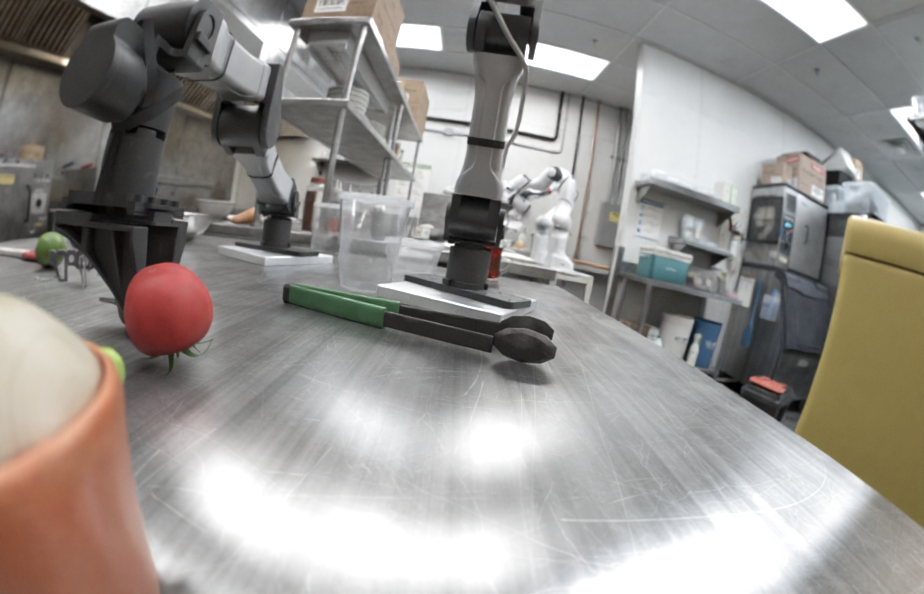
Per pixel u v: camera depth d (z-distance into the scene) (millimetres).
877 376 624
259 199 623
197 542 81
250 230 1133
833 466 171
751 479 165
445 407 222
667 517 136
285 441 152
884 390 598
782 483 158
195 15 178
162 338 163
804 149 2867
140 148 190
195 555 76
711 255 3074
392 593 88
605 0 2195
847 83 1698
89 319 206
